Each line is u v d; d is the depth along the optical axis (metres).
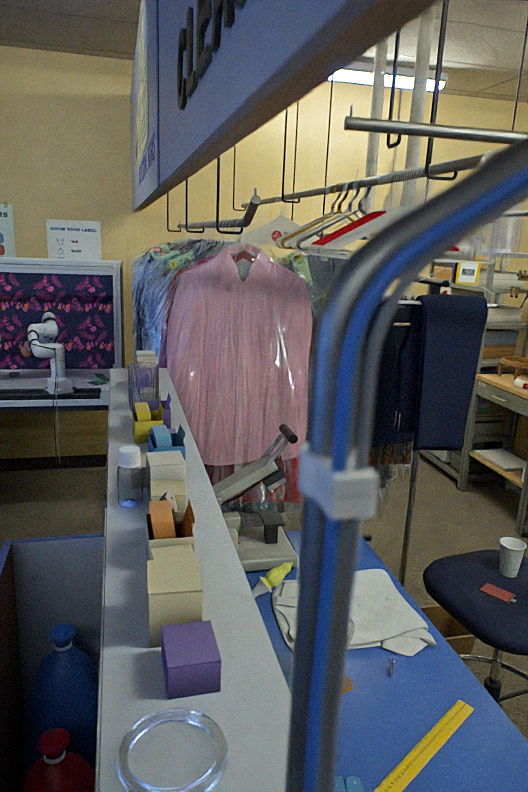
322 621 0.219
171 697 0.493
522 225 4.915
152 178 1.961
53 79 3.855
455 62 3.687
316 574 0.228
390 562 3.423
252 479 1.673
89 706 1.641
